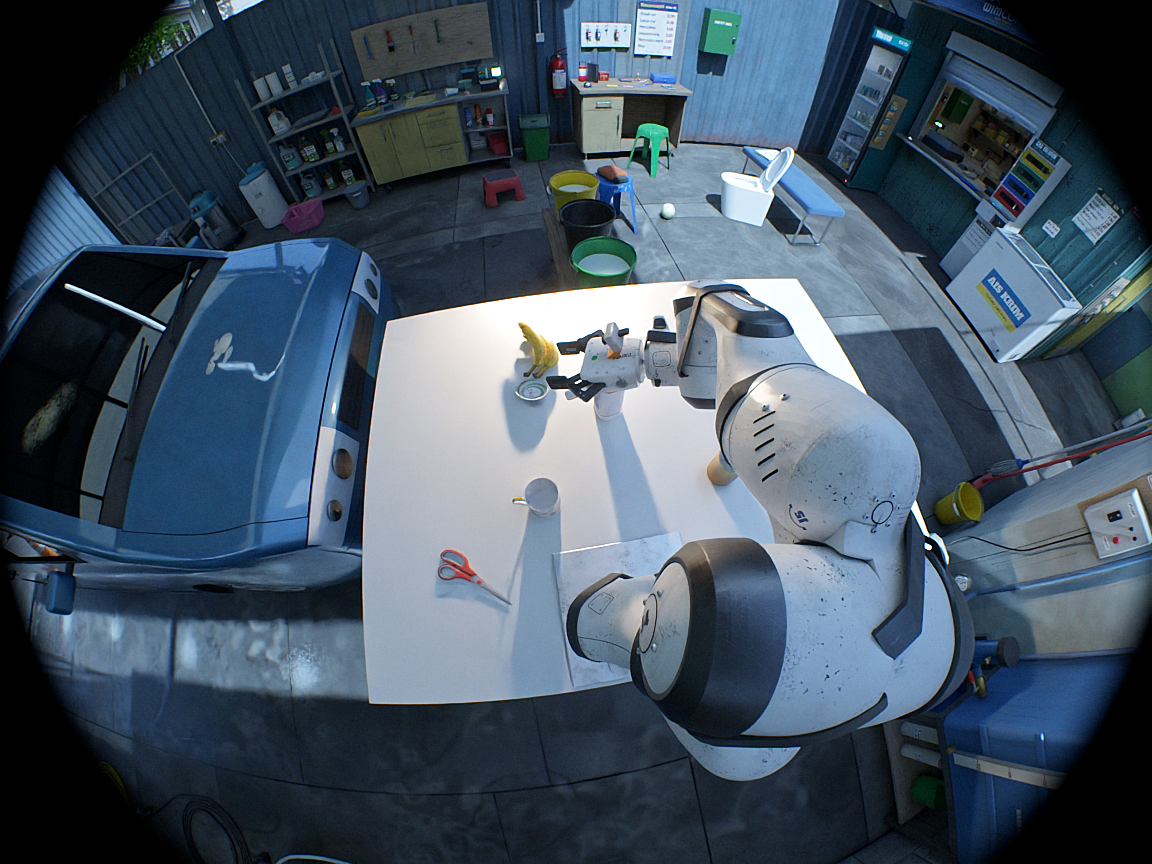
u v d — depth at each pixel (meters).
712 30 2.363
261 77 1.906
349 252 1.410
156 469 0.742
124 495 0.678
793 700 0.118
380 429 0.977
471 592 0.787
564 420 0.993
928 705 0.126
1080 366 2.340
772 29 2.400
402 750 1.163
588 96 2.676
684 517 0.873
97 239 2.158
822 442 0.169
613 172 2.254
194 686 1.136
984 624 1.037
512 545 0.840
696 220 2.799
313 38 1.821
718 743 0.152
